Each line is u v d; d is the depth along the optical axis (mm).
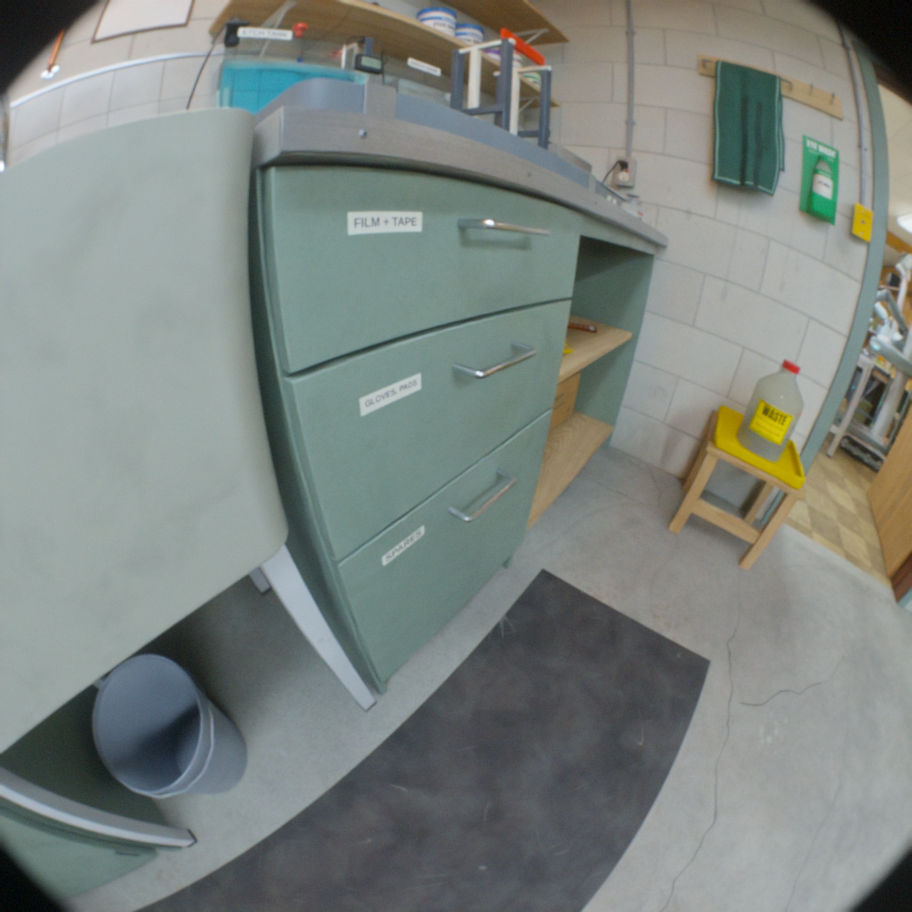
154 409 160
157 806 345
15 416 83
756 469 815
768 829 302
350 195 200
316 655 744
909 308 1528
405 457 386
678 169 772
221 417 201
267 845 365
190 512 208
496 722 641
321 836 409
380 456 353
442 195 259
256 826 395
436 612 648
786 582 888
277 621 802
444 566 585
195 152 100
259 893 265
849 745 366
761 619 792
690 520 1147
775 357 879
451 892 338
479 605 888
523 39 642
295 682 682
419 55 509
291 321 218
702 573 955
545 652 777
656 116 690
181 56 193
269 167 160
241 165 129
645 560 1006
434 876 367
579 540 1073
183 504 201
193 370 171
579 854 390
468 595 750
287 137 131
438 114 209
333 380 270
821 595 817
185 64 216
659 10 336
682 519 1060
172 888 187
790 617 777
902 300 951
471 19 524
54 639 124
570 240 463
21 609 99
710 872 274
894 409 1312
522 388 537
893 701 378
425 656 769
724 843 323
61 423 111
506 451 586
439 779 538
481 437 500
